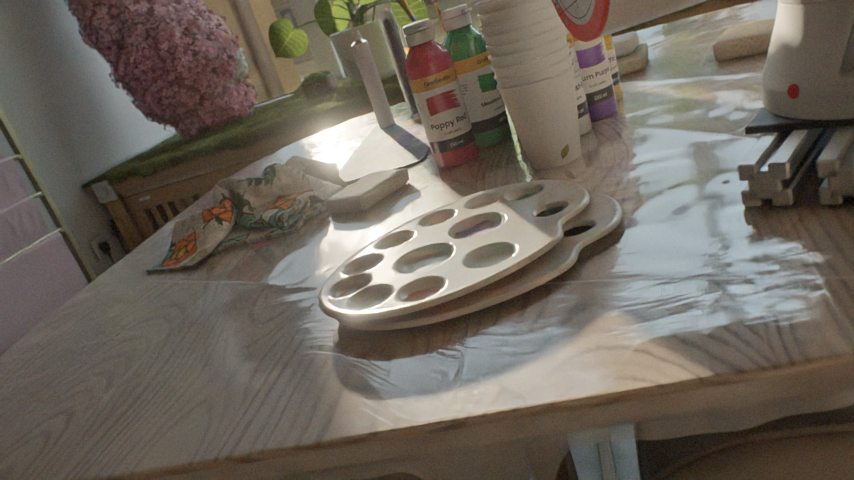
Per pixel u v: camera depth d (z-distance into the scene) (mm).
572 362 335
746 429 623
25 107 2445
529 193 550
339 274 502
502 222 505
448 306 416
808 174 433
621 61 892
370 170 851
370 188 708
